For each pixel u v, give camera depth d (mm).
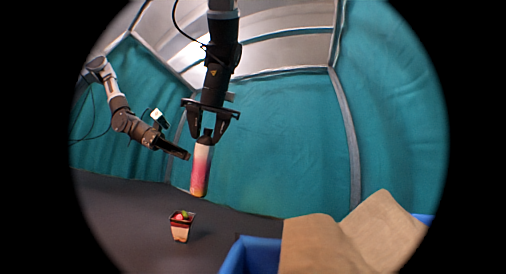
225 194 512
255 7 539
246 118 609
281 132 527
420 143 85
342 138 415
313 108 499
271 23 800
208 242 183
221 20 104
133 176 424
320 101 506
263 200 448
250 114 607
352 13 169
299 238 68
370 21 121
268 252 70
